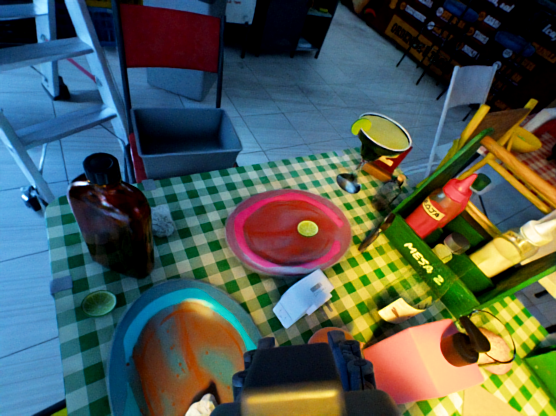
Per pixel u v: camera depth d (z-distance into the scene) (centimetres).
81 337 37.8
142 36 88.3
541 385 52.1
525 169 47.5
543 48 267.5
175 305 42.3
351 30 380.9
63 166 137.6
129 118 99.1
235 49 258.0
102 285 42.3
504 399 48.8
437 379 34.5
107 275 43.3
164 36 91.2
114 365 35.5
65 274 41.8
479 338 32.9
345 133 224.2
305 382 9.0
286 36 256.7
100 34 205.2
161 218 48.2
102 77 118.9
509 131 93.0
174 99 191.3
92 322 39.2
